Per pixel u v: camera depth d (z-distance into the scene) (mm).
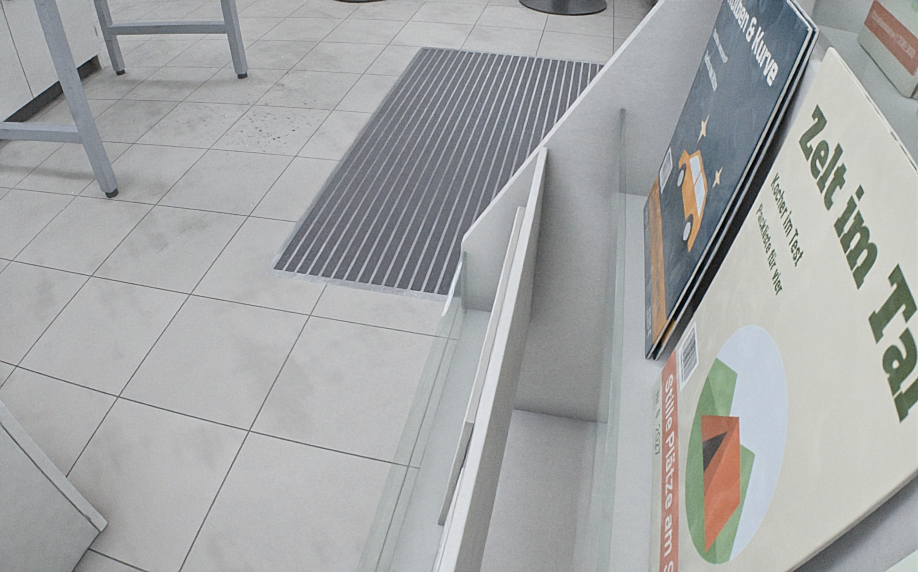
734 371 309
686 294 431
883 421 172
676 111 576
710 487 299
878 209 202
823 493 195
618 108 588
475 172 1676
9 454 701
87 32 2202
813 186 262
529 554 781
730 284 346
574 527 808
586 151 629
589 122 606
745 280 324
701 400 348
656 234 542
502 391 474
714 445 310
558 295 775
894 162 195
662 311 462
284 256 1420
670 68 548
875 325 190
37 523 762
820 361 223
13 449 707
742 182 357
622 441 425
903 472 154
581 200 672
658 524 361
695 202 440
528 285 637
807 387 228
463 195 1595
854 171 225
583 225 694
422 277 1362
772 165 349
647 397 453
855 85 234
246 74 2193
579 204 676
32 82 1978
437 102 1997
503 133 1838
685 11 508
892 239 189
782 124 336
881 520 172
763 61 348
